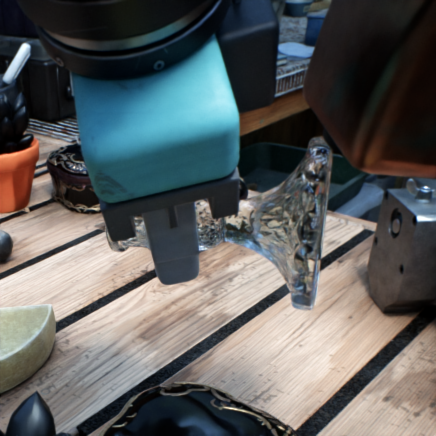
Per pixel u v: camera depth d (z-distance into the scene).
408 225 0.413
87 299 0.493
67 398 0.393
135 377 0.407
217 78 0.185
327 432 0.356
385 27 0.185
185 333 0.447
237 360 0.417
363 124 0.194
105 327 0.459
